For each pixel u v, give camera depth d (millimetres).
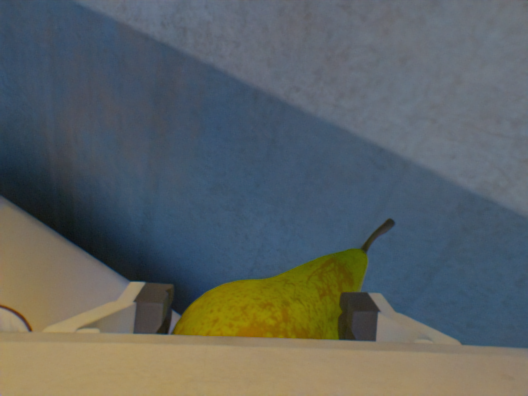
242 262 435
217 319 114
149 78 377
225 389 66
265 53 311
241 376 69
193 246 461
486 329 332
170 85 369
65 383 64
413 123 283
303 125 324
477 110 260
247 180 378
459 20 243
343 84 294
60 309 383
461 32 245
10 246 422
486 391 72
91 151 469
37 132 502
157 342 78
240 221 407
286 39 298
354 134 308
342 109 303
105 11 365
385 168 309
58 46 414
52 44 417
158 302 113
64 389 63
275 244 399
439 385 72
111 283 419
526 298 303
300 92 313
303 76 305
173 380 67
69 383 64
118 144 441
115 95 408
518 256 292
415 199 309
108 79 403
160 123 397
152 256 509
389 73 275
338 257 157
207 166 394
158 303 112
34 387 63
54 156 509
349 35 276
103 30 376
